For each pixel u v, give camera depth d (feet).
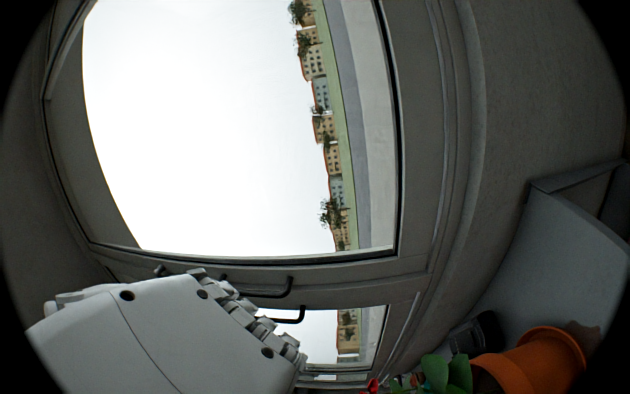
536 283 0.342
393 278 0.875
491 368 0.211
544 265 0.321
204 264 1.003
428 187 0.650
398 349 1.388
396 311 1.048
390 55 0.486
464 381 0.206
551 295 0.245
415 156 0.605
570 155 0.358
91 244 1.427
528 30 0.208
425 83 0.491
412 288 0.871
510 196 0.514
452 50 0.394
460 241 0.662
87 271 1.510
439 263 0.778
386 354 1.550
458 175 0.579
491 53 0.314
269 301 1.012
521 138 0.410
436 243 0.738
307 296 0.945
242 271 0.954
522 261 0.452
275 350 0.197
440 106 0.516
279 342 0.227
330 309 1.057
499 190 0.510
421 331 1.029
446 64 0.430
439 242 0.735
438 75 0.470
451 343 0.689
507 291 0.513
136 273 1.248
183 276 0.222
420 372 1.274
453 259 0.718
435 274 0.815
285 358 0.207
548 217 0.330
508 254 0.553
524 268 0.432
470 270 0.704
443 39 0.391
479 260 0.672
